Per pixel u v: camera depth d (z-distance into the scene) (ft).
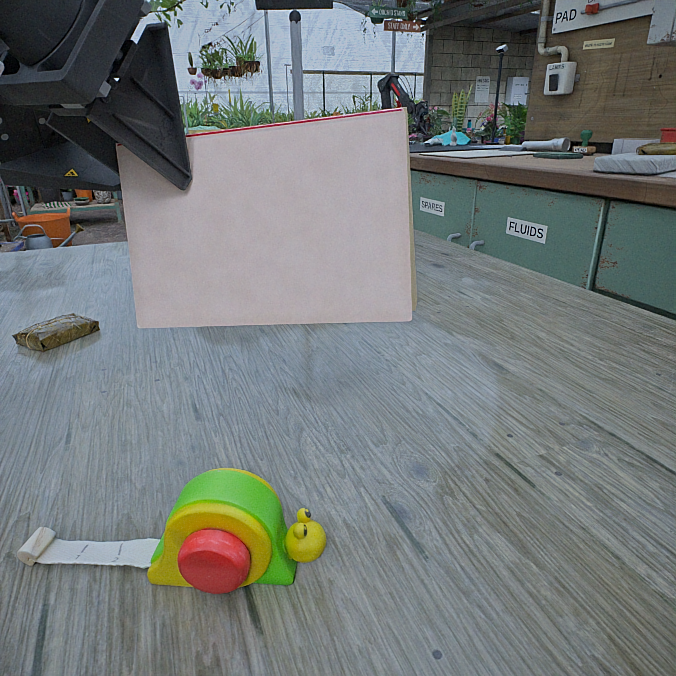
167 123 1.123
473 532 1.106
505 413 1.548
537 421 1.504
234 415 1.561
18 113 1.364
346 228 1.141
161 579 0.981
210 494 0.918
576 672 0.825
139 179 1.234
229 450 1.395
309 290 1.187
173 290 1.266
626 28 4.591
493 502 1.191
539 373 1.785
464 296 2.565
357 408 1.588
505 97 30.191
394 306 1.143
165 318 1.283
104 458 1.371
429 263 3.157
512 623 0.906
